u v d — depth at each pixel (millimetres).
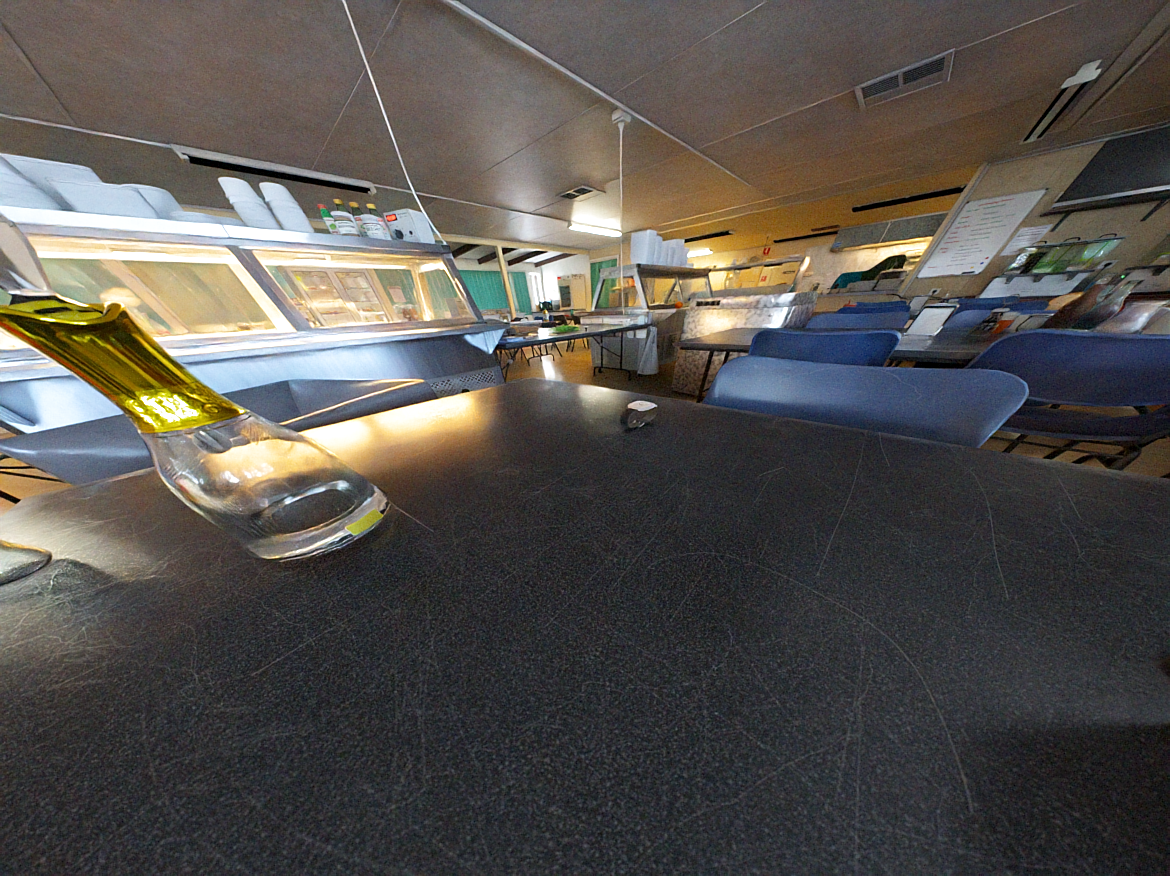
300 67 1385
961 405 433
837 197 3793
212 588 226
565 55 1407
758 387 622
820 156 2615
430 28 1233
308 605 208
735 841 108
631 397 624
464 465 387
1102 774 118
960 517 252
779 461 352
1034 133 2348
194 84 1445
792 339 1046
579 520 275
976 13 1315
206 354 876
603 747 133
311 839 114
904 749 127
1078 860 101
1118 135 2550
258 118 1709
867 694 145
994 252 3265
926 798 115
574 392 685
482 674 163
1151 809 110
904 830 108
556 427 491
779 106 1883
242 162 2097
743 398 647
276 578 232
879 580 202
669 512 278
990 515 252
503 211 3559
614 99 1726
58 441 688
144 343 161
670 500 295
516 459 394
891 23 1339
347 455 435
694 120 1977
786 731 135
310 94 1553
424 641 181
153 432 174
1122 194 2609
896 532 240
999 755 124
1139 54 1615
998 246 3228
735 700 146
